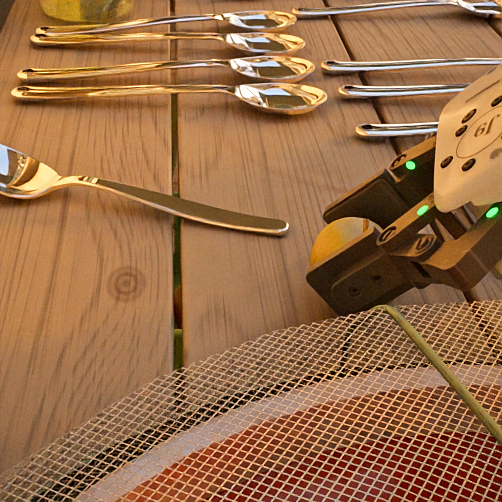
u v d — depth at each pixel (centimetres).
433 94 62.0
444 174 34.0
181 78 64.3
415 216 34.8
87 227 46.6
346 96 61.8
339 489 30.5
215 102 61.0
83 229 46.4
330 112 60.4
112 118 58.1
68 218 47.2
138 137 55.9
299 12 76.4
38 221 46.8
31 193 48.4
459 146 34.6
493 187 31.6
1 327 39.2
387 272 36.2
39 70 62.4
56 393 35.8
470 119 35.6
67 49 68.3
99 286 42.1
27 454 32.9
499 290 43.4
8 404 35.1
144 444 32.9
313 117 59.6
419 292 42.9
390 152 55.6
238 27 72.1
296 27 75.0
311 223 47.9
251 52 67.2
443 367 25.9
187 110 59.6
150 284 42.5
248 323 40.2
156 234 46.3
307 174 52.6
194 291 42.1
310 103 60.6
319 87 64.1
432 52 71.6
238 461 30.1
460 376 32.5
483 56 71.3
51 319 39.8
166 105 60.3
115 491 27.2
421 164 39.9
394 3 78.4
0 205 48.1
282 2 80.7
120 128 56.9
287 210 48.9
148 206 47.4
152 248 45.2
